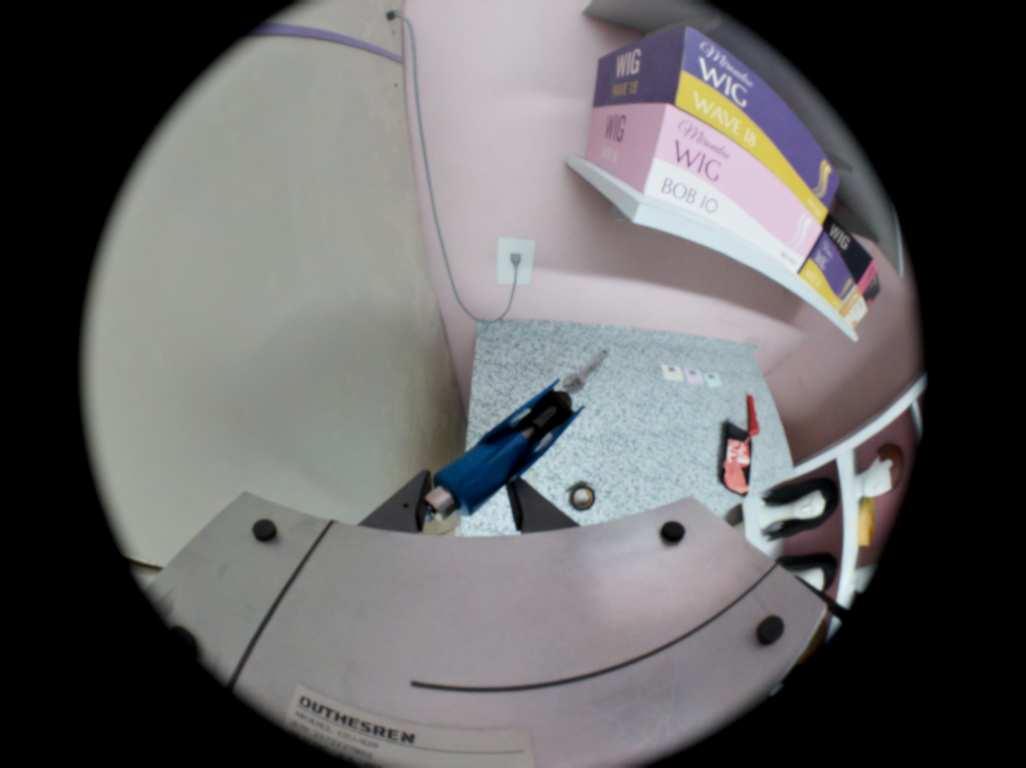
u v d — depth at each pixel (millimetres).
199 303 58
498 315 681
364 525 63
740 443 497
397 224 320
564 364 664
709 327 658
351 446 240
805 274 156
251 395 107
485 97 226
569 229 451
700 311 604
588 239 467
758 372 674
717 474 468
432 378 605
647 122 117
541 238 475
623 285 565
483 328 699
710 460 493
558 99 223
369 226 243
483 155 324
